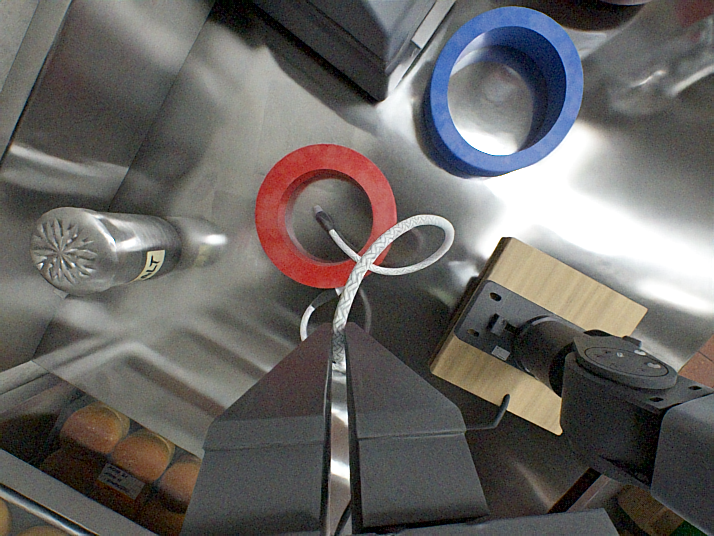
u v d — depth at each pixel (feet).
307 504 0.165
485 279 0.981
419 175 0.959
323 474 0.202
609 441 0.569
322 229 0.991
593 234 0.983
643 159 0.942
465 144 0.860
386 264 1.008
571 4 0.872
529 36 0.834
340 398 1.094
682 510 0.460
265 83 0.918
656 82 0.904
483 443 1.118
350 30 0.661
